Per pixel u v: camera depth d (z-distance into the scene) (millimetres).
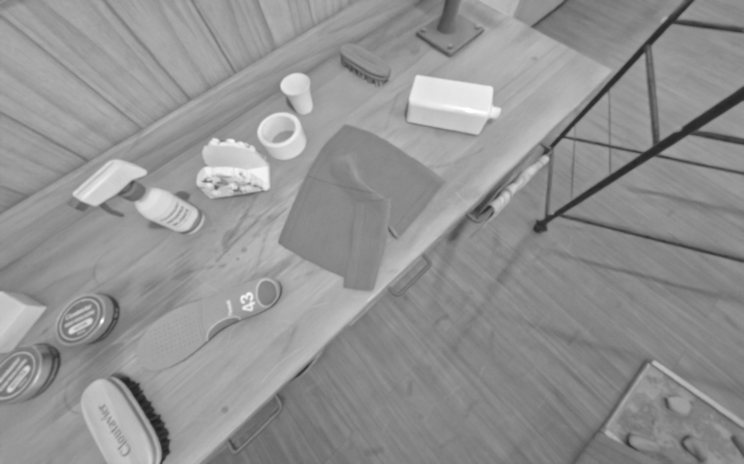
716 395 1127
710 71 1807
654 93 856
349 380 1214
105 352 489
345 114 680
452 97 589
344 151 628
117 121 537
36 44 405
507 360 1214
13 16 372
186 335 489
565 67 704
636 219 1437
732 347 1190
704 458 962
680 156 1570
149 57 503
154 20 472
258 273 532
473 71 715
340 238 547
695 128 686
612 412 1115
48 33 403
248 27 582
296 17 637
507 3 1612
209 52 564
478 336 1257
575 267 1356
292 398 1198
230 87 625
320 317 494
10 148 460
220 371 468
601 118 1703
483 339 1251
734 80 1768
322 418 1164
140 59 496
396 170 603
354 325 1303
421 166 602
